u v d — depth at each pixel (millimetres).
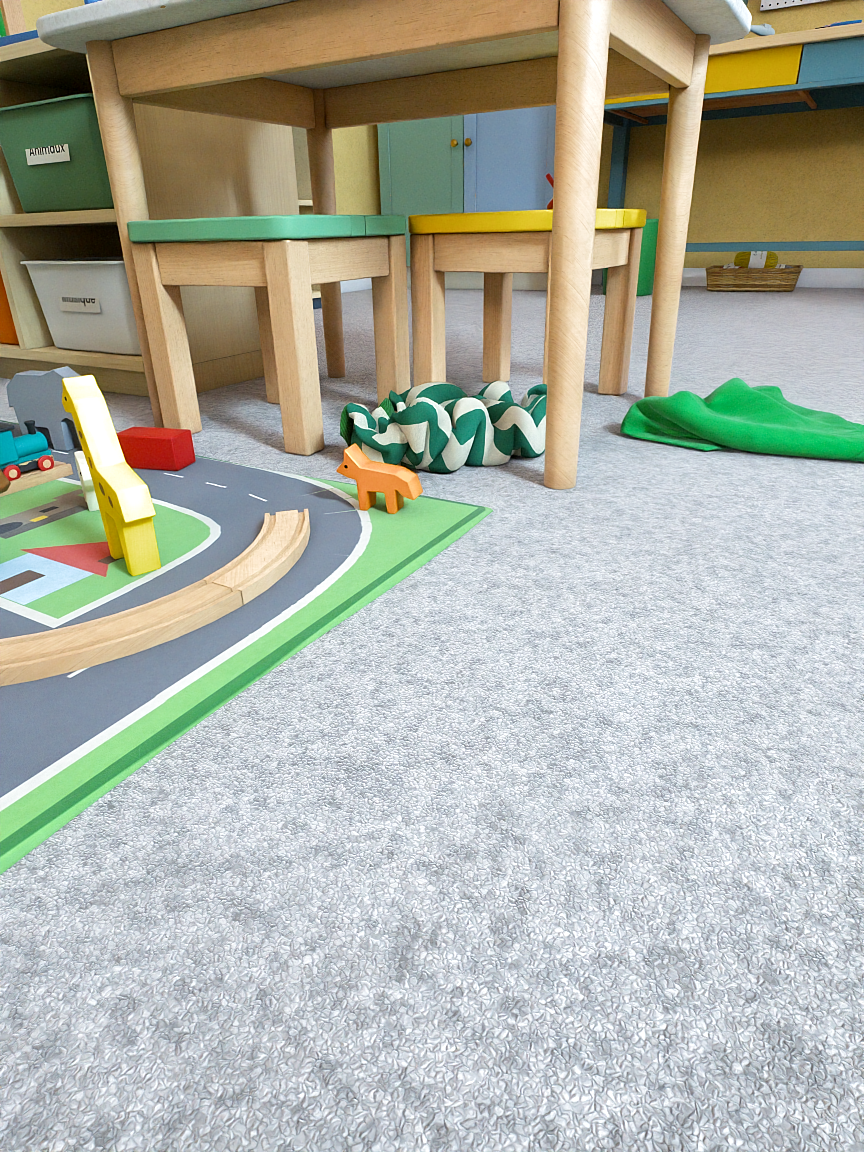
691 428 870
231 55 766
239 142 1230
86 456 580
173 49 798
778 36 2103
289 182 1348
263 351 1135
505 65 1008
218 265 851
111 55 841
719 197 2889
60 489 780
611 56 941
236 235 805
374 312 1009
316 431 893
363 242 911
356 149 3084
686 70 872
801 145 2693
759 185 2806
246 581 541
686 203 963
